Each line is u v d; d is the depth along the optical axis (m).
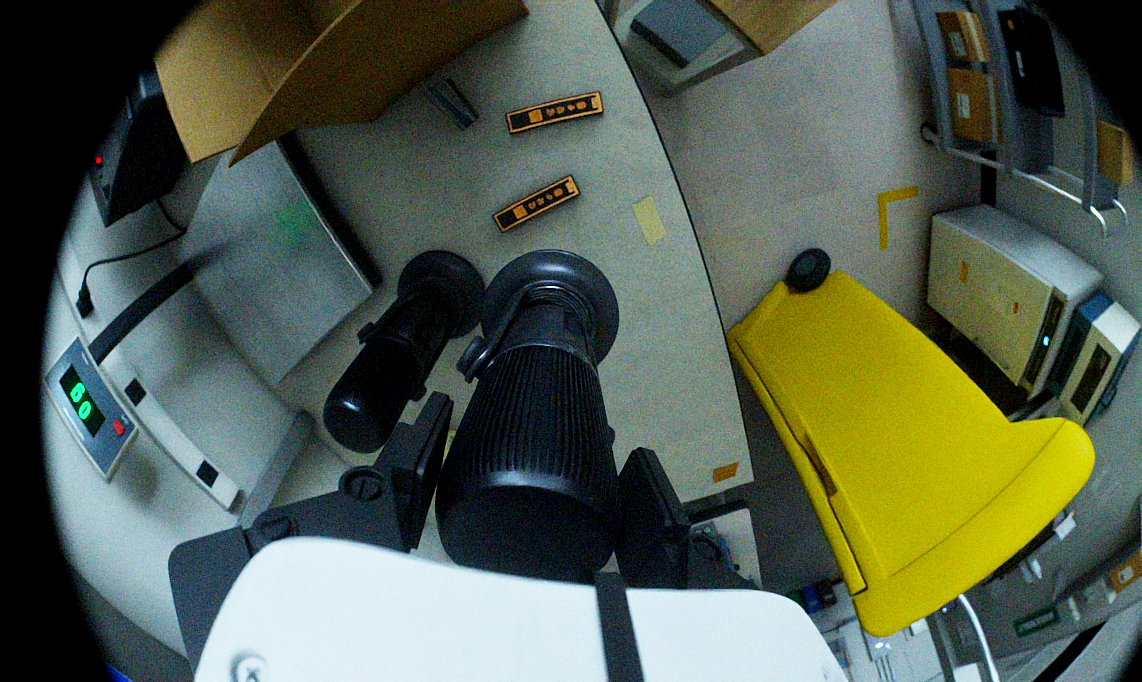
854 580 0.643
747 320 1.404
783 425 1.048
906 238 1.176
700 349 0.469
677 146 0.982
